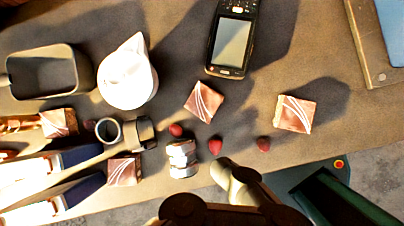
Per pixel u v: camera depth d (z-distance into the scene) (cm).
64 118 30.7
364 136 27.9
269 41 28.6
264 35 28.6
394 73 26.0
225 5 26.4
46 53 29.1
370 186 112.3
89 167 33.2
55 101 33.2
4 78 28.0
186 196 5.4
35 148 34.2
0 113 34.6
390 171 110.6
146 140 29.8
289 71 28.5
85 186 28.2
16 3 32.7
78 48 32.1
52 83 32.7
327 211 70.2
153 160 31.8
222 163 9.4
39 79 32.6
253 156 29.9
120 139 30.6
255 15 26.0
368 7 25.9
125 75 24.5
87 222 135.2
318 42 27.8
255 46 28.8
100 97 32.2
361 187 112.9
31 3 32.6
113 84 23.0
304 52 28.1
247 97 29.4
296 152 29.1
